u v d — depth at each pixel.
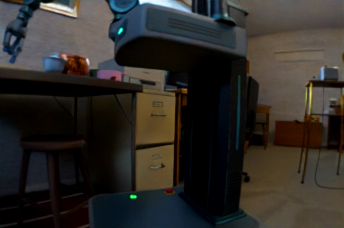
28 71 0.504
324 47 3.264
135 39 0.383
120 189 1.192
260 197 1.284
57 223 0.598
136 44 0.414
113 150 1.228
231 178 0.564
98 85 0.714
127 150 1.135
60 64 0.627
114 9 0.615
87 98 1.471
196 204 0.654
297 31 3.640
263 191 1.390
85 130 1.468
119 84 0.791
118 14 0.615
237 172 0.573
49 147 0.631
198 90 0.665
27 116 1.104
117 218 0.556
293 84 3.762
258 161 2.349
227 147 0.555
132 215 0.584
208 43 0.430
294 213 1.005
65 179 1.319
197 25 0.414
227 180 0.558
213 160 0.580
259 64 4.218
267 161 2.338
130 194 0.750
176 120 1.453
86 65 0.770
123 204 0.656
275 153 2.823
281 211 1.051
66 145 0.679
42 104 1.187
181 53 0.480
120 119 1.176
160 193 0.780
